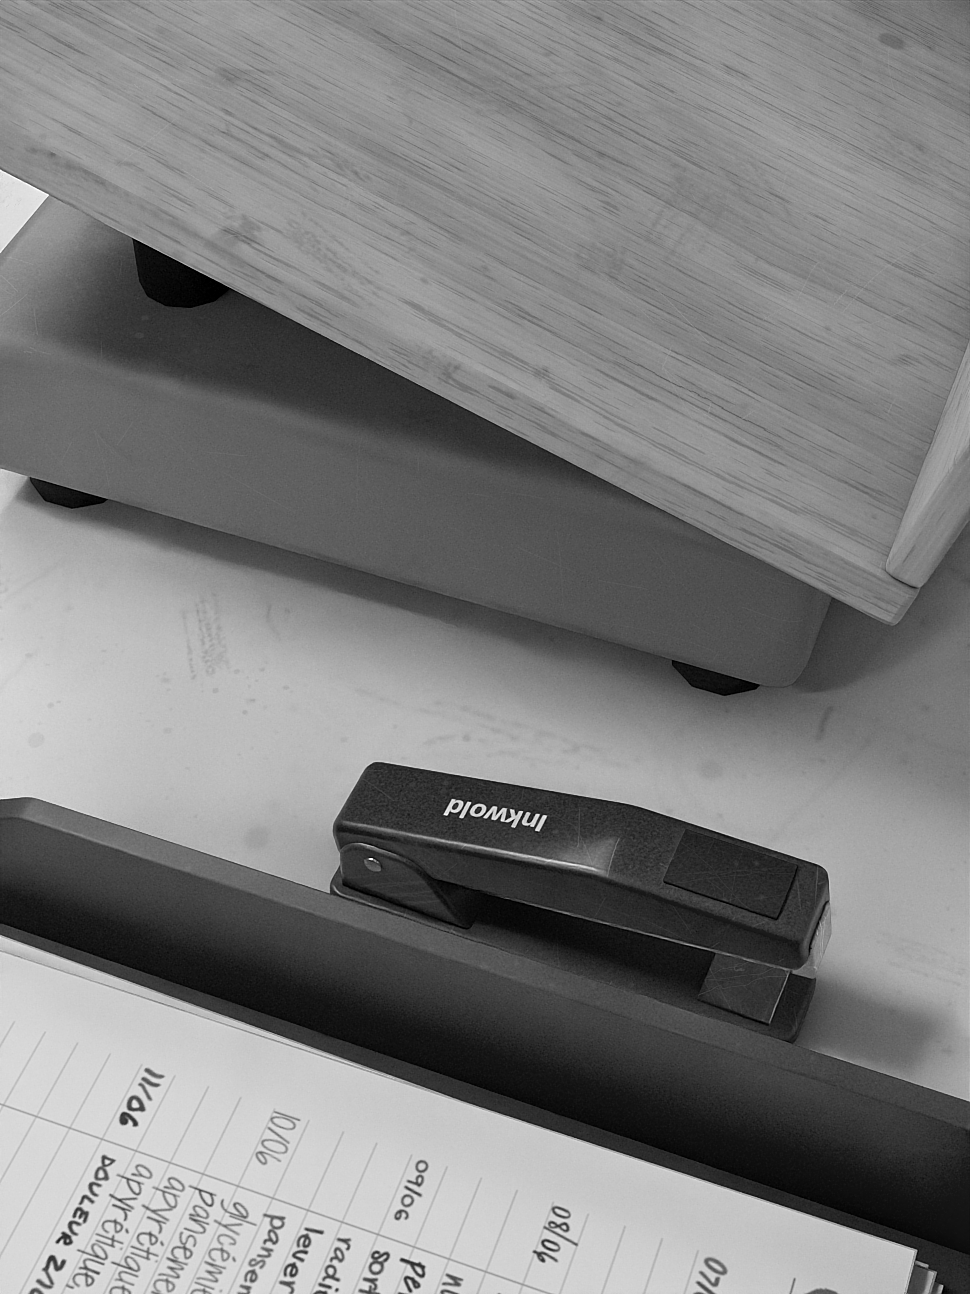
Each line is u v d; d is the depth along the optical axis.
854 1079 0.526
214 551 0.734
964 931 0.631
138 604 0.718
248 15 0.640
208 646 0.705
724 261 0.633
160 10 0.629
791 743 0.678
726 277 0.628
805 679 0.695
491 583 0.680
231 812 0.660
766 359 0.609
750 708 0.687
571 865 0.580
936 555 0.553
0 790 0.666
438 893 0.613
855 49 0.735
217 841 0.653
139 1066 0.575
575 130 0.653
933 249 0.670
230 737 0.680
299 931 0.567
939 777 0.669
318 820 0.658
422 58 0.653
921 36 0.754
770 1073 0.532
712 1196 0.550
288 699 0.690
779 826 0.656
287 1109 0.566
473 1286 0.534
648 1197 0.550
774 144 0.681
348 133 0.618
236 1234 0.543
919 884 0.642
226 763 0.673
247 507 0.697
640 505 0.635
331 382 0.669
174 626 0.711
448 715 0.686
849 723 0.683
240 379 0.670
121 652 0.704
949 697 0.690
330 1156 0.557
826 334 0.625
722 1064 0.537
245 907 0.569
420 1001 0.571
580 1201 0.549
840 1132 0.540
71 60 0.601
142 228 0.580
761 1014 0.600
